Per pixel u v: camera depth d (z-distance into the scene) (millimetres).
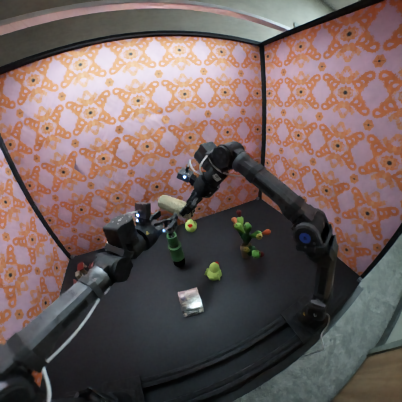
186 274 693
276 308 498
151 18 450
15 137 419
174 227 475
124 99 568
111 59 458
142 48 479
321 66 420
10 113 368
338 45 320
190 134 763
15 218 443
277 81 659
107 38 396
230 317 501
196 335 454
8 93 330
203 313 527
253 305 528
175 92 634
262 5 527
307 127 618
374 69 263
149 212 420
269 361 326
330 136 524
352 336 702
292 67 541
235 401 565
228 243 832
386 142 319
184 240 886
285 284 577
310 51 424
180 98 656
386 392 254
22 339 103
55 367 300
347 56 315
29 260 463
